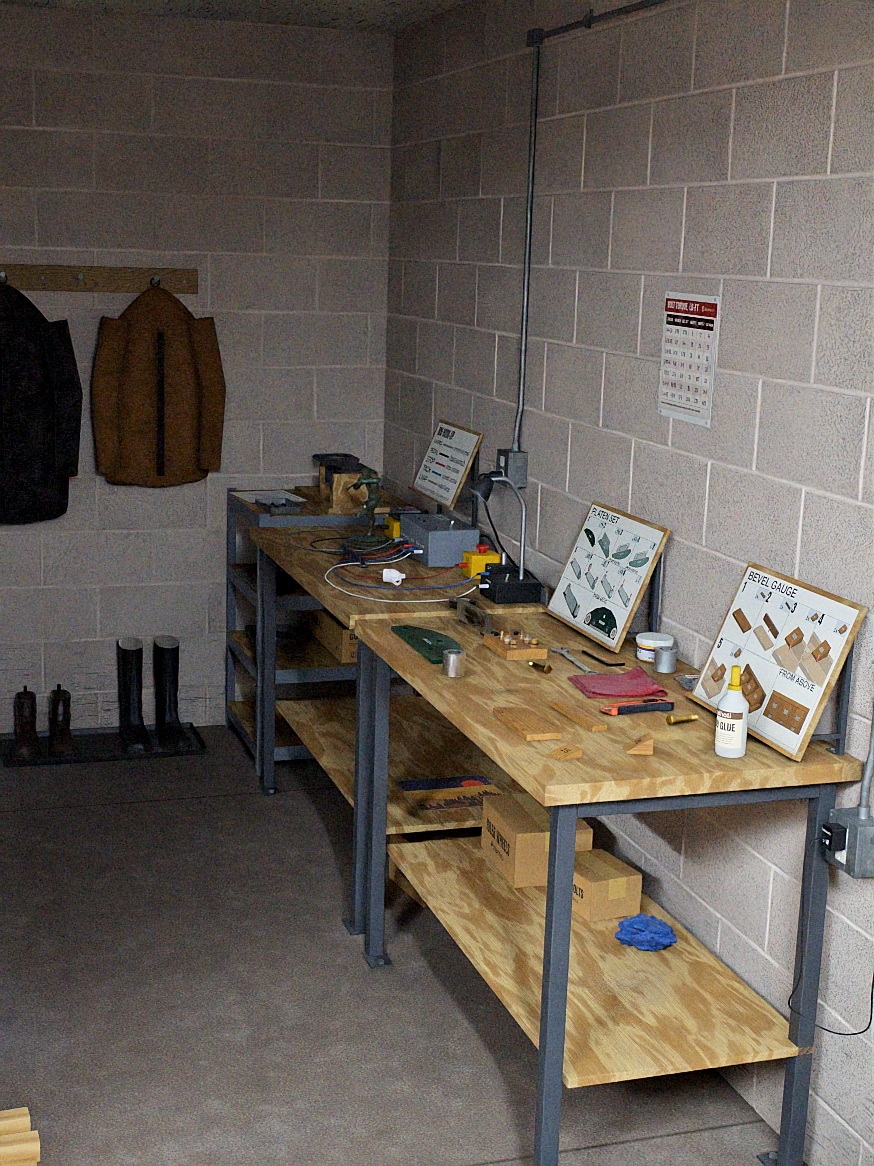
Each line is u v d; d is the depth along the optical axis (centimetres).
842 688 300.8
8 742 580.1
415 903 449.8
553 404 443.4
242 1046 366.2
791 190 319.5
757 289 333.7
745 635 327.2
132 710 580.2
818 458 313.2
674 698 338.3
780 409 326.5
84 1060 357.4
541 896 382.3
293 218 579.7
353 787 455.2
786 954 331.0
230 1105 340.8
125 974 400.2
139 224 563.3
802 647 307.9
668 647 361.6
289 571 470.8
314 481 602.6
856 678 302.8
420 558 476.2
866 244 294.8
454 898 379.4
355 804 422.0
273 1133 330.6
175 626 597.3
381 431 606.6
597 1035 314.9
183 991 392.1
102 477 577.8
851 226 299.4
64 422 555.3
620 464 402.3
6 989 389.9
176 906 442.3
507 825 390.4
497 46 476.4
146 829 499.5
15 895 445.9
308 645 583.2
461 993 396.1
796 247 318.4
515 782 464.1
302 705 534.8
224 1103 341.5
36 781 540.1
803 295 316.5
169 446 572.8
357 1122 335.8
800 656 307.5
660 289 377.3
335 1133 331.4
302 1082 351.2
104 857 475.6
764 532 334.2
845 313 302.3
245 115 566.8
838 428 305.9
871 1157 302.7
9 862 469.3
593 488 419.0
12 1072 351.1
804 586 314.5
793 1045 313.3
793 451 322.1
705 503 359.2
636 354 391.6
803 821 322.9
